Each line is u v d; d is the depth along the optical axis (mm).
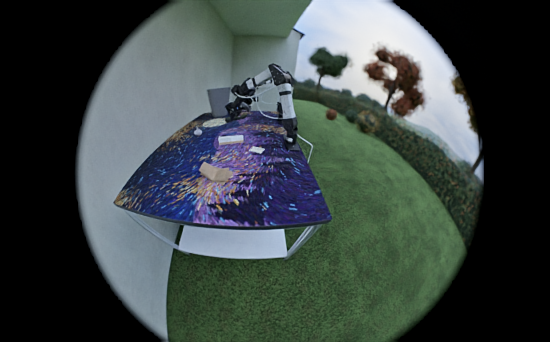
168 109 757
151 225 574
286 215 349
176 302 395
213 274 733
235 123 915
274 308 586
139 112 421
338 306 570
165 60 453
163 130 753
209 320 383
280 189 427
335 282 765
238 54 2181
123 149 341
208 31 792
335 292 686
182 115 1018
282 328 437
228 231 878
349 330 337
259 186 427
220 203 351
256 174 473
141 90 364
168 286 479
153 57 310
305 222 336
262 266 879
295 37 1974
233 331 358
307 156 2354
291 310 576
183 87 885
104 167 193
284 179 468
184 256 772
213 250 730
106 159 206
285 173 496
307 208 376
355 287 692
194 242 734
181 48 553
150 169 405
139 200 270
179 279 583
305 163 567
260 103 3305
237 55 2197
